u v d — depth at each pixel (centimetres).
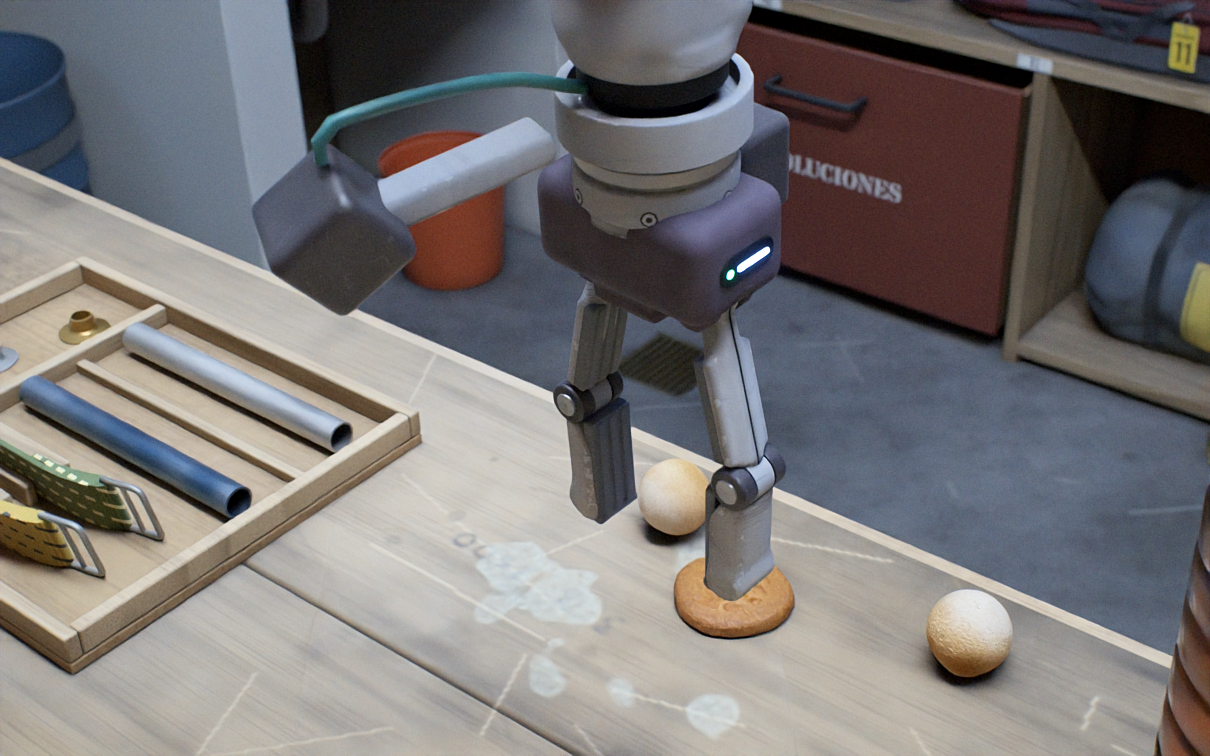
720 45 36.4
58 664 56.9
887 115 228.0
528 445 66.9
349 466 64.2
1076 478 211.7
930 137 225.1
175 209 226.0
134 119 222.6
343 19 280.0
